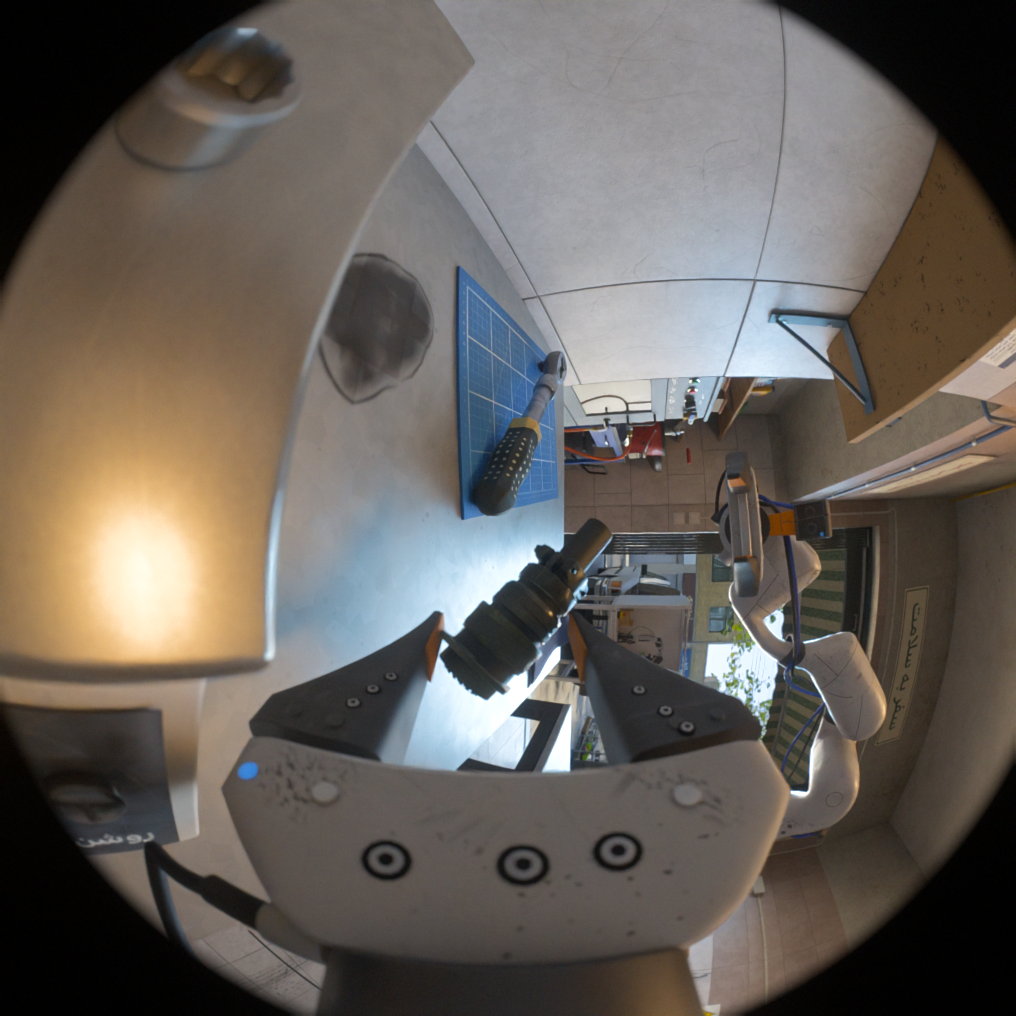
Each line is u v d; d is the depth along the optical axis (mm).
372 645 177
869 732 233
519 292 418
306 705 71
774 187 183
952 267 85
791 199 187
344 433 164
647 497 2607
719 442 2450
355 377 169
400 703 83
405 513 212
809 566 354
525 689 407
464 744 260
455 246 261
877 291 230
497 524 342
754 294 350
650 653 3570
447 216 244
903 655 1580
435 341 241
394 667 97
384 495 194
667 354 545
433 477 242
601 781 52
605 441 1738
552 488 524
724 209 234
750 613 395
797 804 274
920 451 744
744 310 389
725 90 101
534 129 181
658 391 1015
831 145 101
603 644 117
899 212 117
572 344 544
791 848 1534
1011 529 696
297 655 129
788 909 794
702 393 999
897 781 1204
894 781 1226
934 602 1506
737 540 314
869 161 89
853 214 162
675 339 496
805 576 357
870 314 263
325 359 148
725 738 65
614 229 295
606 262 349
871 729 233
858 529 2067
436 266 236
